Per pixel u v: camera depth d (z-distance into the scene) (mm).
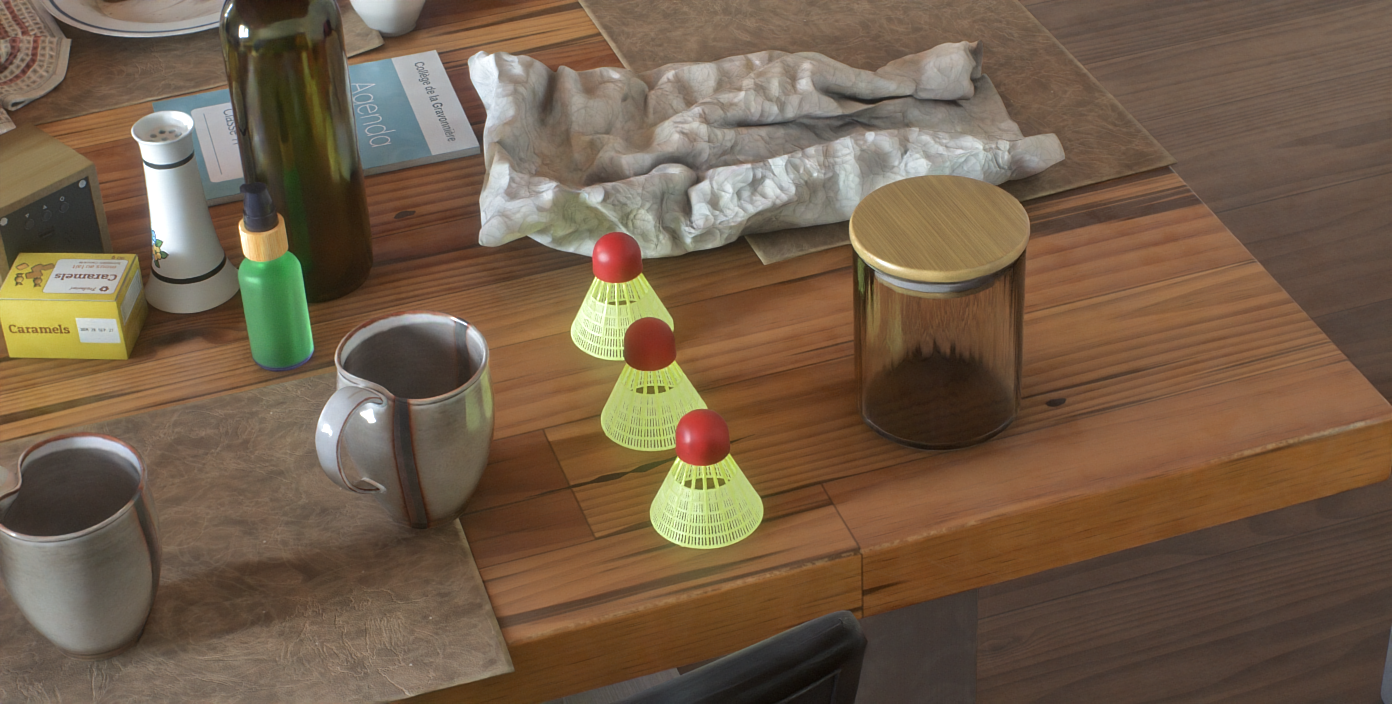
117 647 1464
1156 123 3307
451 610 1488
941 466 1571
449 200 1829
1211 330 1666
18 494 1436
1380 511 2694
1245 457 1570
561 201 1696
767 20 2005
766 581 1503
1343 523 2682
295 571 1521
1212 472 1568
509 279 1749
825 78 1809
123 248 1801
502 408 1637
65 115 1944
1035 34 1969
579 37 2001
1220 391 1616
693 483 1514
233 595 1507
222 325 1723
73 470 1470
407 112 1916
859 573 1522
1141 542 1581
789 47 1971
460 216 1813
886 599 1540
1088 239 1753
